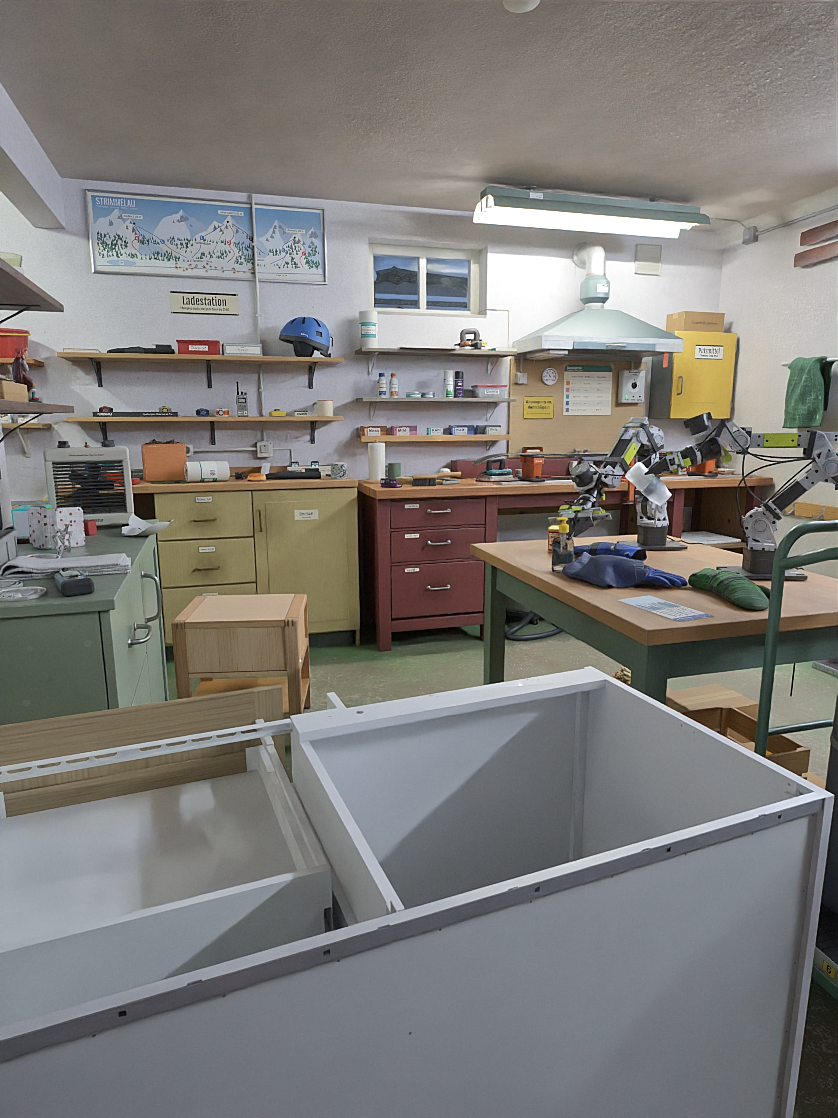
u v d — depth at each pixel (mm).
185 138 2887
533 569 2100
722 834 802
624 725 1215
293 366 3819
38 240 3376
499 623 2507
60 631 1290
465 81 2406
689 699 2229
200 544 3420
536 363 4186
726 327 4424
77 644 1303
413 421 4066
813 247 3758
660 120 2726
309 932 817
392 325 3926
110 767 1138
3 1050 530
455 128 2795
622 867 749
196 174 3312
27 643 1279
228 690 2796
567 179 3398
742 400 4328
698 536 4354
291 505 3505
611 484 2205
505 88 2458
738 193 3618
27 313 3422
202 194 3534
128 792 1153
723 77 2383
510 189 3441
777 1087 953
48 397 3518
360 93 2492
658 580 1838
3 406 1446
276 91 2475
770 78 2391
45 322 3451
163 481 3474
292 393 3846
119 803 1126
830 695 3079
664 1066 850
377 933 643
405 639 3878
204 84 2421
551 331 3795
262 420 3638
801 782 896
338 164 3187
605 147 2997
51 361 3491
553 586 1911
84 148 2990
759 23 2057
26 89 2454
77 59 2250
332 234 3744
